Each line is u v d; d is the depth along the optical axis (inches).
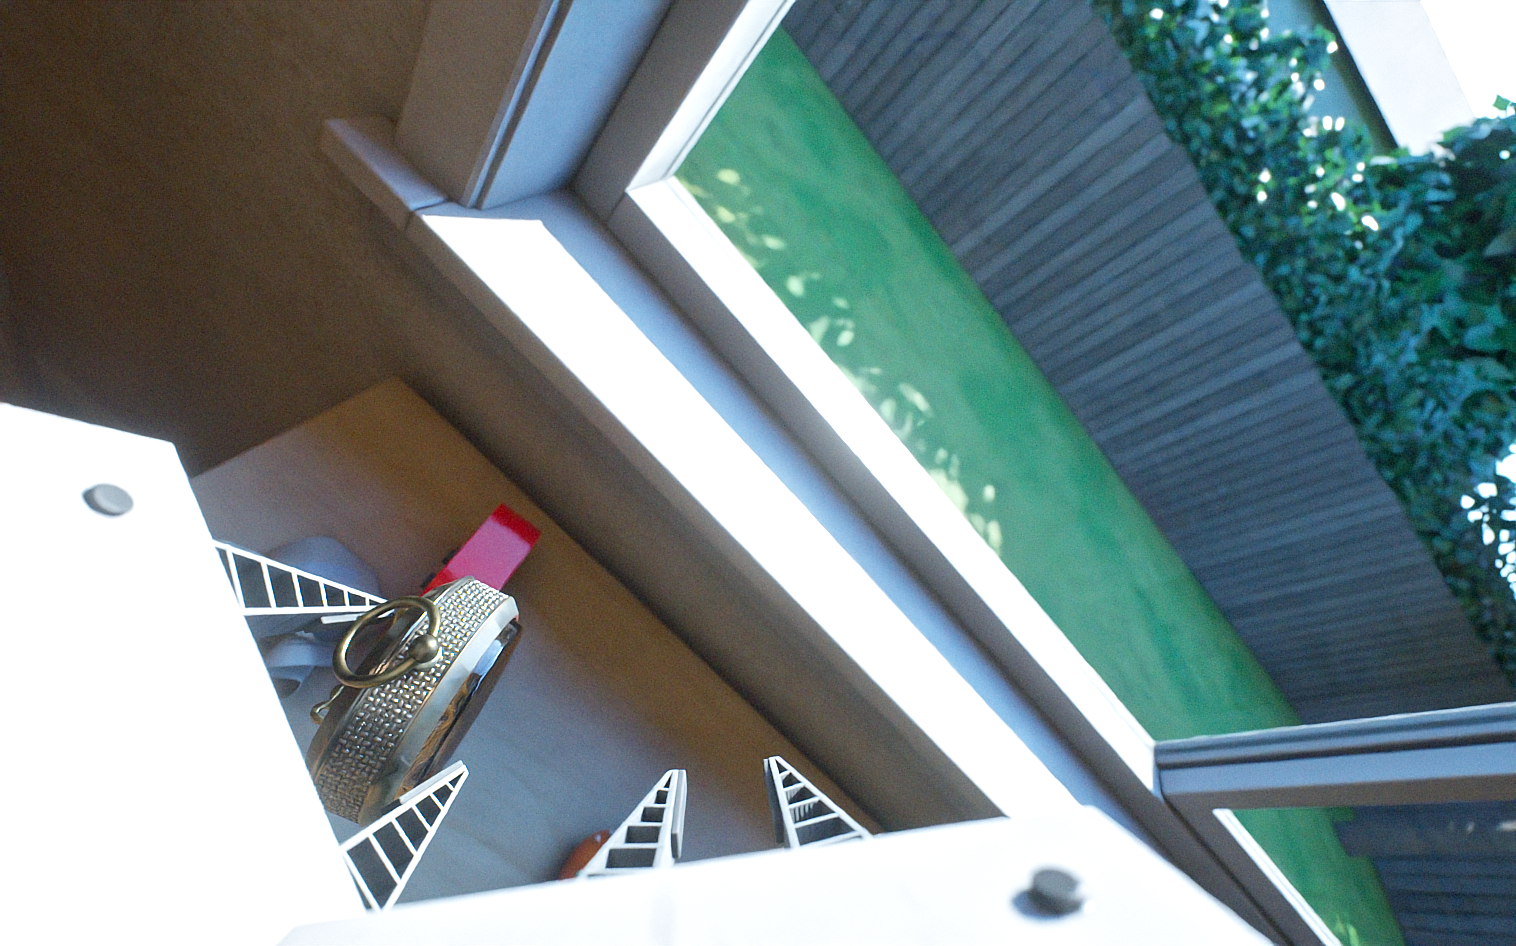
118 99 18.59
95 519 3.47
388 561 17.62
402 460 19.16
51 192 23.14
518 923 2.68
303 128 16.41
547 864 16.98
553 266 16.73
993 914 2.49
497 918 2.73
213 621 3.84
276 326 22.58
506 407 20.12
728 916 2.61
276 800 3.60
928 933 2.41
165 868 2.89
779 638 21.87
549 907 2.77
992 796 19.78
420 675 6.53
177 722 3.30
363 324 20.47
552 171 17.03
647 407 16.81
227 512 15.57
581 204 18.76
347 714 6.19
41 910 2.42
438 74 13.22
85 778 2.78
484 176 14.91
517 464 21.81
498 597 7.97
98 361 30.72
